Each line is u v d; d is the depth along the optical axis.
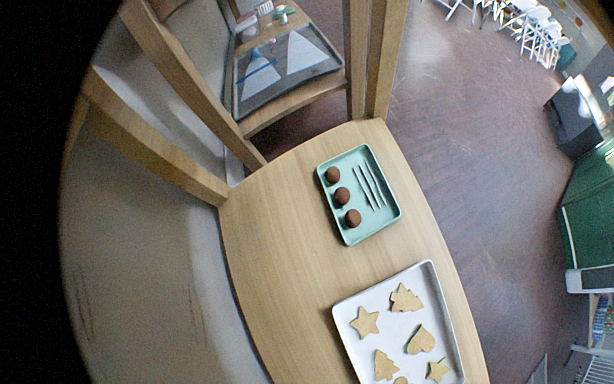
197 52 0.332
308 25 0.554
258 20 0.615
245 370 0.265
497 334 0.551
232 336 0.286
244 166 0.666
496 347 0.538
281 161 0.392
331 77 0.473
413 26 0.944
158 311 0.125
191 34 0.260
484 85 0.835
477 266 0.610
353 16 0.263
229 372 0.219
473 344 0.319
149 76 0.116
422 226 0.371
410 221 0.372
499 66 0.934
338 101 0.737
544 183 0.713
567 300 0.563
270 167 0.388
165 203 0.205
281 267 0.346
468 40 0.977
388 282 0.319
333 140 0.405
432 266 0.327
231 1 0.471
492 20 1.328
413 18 0.986
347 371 0.307
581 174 0.544
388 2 0.157
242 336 0.319
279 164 0.390
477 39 1.012
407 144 0.700
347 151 0.377
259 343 0.310
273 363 0.302
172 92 0.224
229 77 0.664
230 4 0.487
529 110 0.846
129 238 0.098
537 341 0.526
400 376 0.302
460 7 1.250
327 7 1.002
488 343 0.544
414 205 0.379
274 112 0.443
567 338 0.501
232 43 0.755
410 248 0.361
